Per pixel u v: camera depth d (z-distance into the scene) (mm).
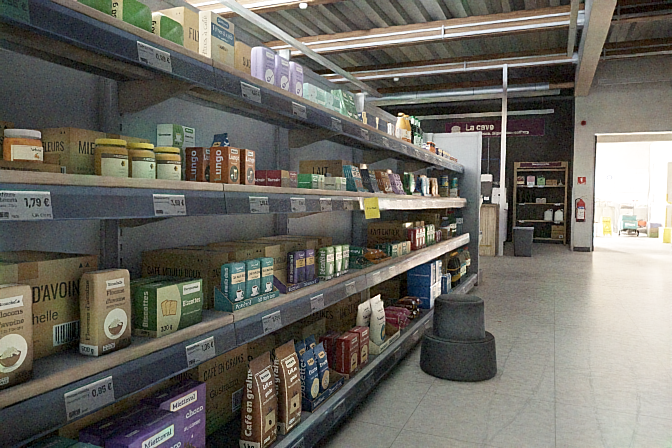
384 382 2780
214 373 1819
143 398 1419
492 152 13118
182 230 2164
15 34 1244
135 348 1218
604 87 10338
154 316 1362
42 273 1180
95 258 1316
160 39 1376
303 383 2024
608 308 4838
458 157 6069
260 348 2104
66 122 1637
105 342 1205
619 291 5794
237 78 1707
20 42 1294
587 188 10510
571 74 11301
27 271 1146
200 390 1531
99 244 1769
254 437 1659
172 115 2088
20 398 952
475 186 6004
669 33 8785
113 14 1322
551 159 12592
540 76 11544
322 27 8516
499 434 2172
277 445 1730
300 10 7767
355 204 2628
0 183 953
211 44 1659
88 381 1088
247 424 1666
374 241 4014
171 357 1321
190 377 1750
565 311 4678
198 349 1417
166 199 1344
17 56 1483
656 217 16112
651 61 10014
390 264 3129
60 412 1021
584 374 2952
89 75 1713
